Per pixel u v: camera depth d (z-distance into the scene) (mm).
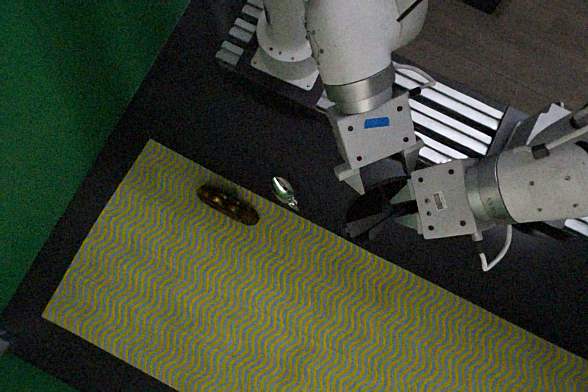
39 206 656
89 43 591
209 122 742
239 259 703
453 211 405
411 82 705
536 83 1540
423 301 687
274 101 746
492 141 680
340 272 697
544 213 340
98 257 709
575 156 310
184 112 746
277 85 701
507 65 1553
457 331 678
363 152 415
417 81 707
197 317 690
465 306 684
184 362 680
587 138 319
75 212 722
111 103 703
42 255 712
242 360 678
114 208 721
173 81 755
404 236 705
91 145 706
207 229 712
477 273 693
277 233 709
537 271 691
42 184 638
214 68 758
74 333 690
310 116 740
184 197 721
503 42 1567
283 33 583
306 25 358
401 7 338
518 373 667
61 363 685
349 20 330
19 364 670
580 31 1567
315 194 719
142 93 753
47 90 560
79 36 568
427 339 677
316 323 682
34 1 483
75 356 686
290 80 696
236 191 721
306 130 736
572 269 691
